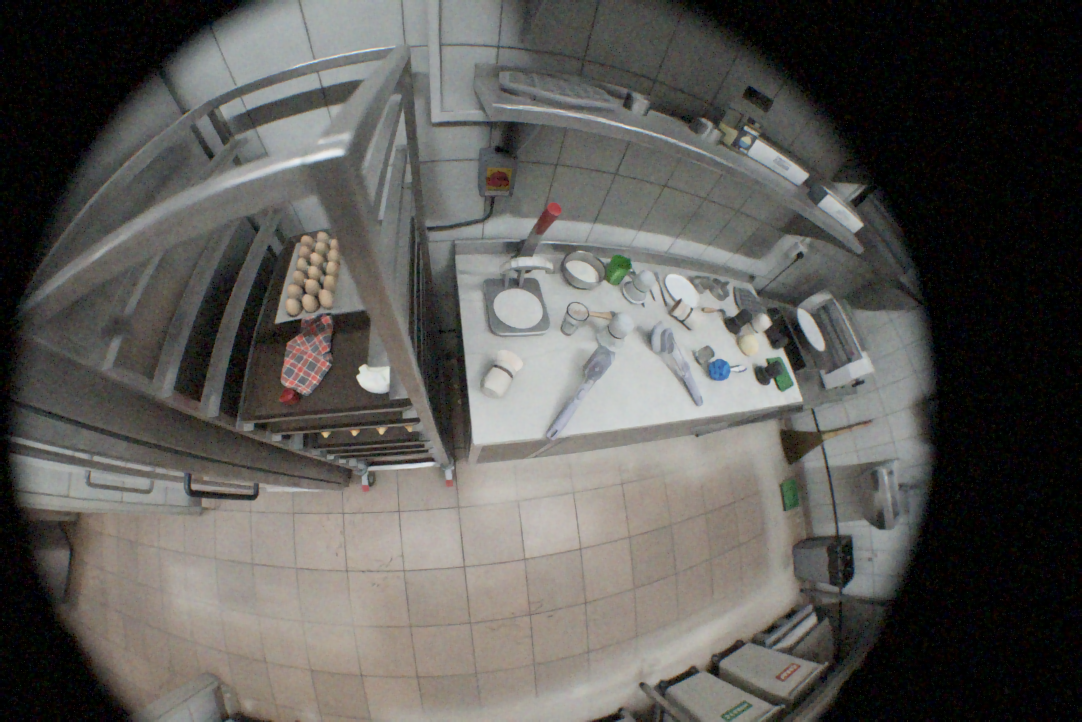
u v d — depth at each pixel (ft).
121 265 0.335
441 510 4.802
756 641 3.648
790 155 1.301
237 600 3.949
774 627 3.784
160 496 3.455
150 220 0.292
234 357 2.001
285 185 0.348
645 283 2.621
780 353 2.940
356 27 0.821
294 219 2.247
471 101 1.471
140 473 1.779
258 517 4.539
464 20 0.875
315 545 4.473
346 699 3.511
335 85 1.179
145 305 1.055
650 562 4.545
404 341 0.912
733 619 4.024
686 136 1.158
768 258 2.832
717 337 2.902
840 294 3.228
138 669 2.812
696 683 3.146
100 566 3.519
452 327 4.656
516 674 3.861
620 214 2.564
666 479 5.074
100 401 0.785
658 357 2.735
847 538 3.122
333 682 3.615
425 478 4.966
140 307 1.019
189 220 0.332
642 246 3.013
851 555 3.007
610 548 4.644
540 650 4.023
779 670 2.321
